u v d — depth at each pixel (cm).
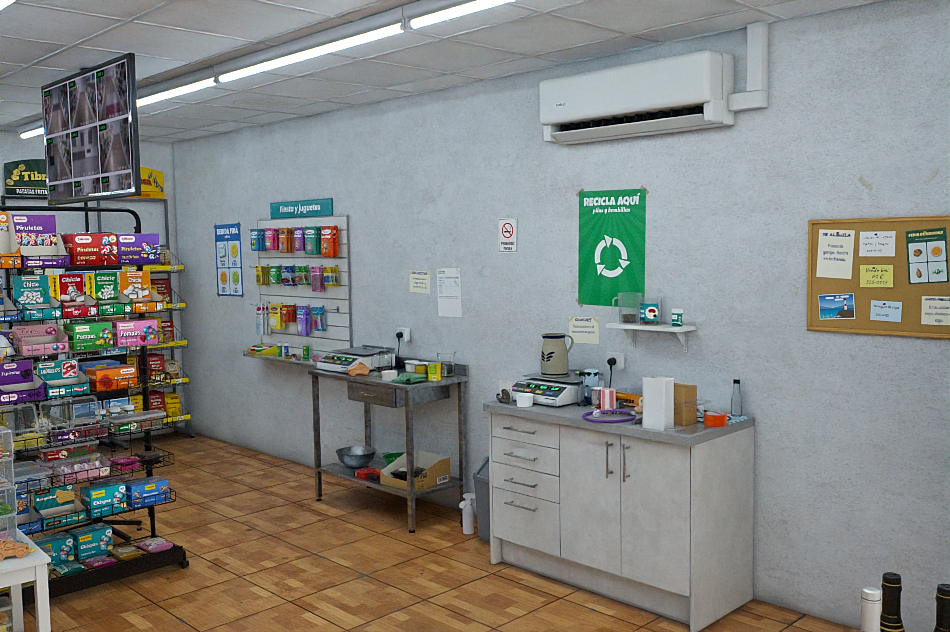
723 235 406.7
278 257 674.1
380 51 428.7
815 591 386.9
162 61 442.9
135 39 395.8
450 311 541.8
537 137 482.5
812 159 374.5
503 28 387.1
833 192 369.1
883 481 362.7
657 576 384.6
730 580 393.1
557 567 434.6
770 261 391.2
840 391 372.9
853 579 374.5
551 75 472.5
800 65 375.4
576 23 380.4
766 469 399.5
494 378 518.9
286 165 659.2
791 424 389.5
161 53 425.2
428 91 541.7
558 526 423.6
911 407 352.9
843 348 370.7
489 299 517.3
